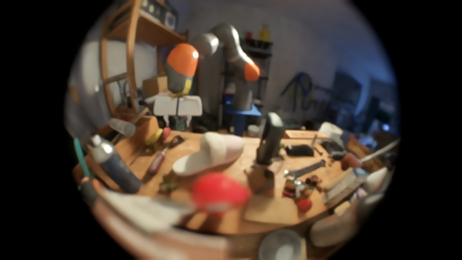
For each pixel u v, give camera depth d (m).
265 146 0.250
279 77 1.915
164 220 0.051
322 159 0.277
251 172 0.257
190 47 0.290
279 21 1.303
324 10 0.554
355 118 2.322
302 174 0.239
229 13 1.284
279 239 0.103
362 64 1.174
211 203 0.074
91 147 0.107
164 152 0.261
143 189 0.147
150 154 0.257
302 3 0.667
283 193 0.183
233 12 1.267
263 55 1.463
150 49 0.796
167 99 0.310
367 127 1.928
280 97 2.013
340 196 0.104
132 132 0.236
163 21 0.485
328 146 0.339
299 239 0.082
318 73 1.771
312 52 1.550
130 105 0.498
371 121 1.707
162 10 0.398
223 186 0.090
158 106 0.300
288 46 1.568
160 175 0.201
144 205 0.064
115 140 0.210
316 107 2.206
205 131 1.500
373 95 1.472
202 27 1.432
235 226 0.123
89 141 0.113
